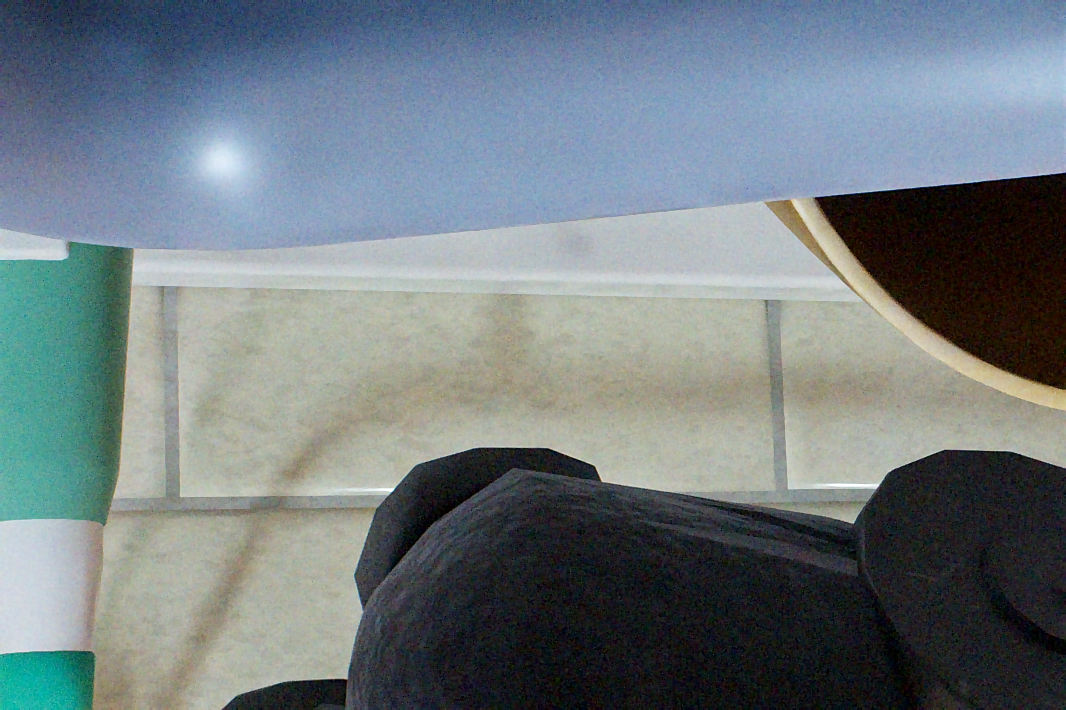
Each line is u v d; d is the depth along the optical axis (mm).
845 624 73
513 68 255
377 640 71
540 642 69
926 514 78
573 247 547
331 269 525
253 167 267
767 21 246
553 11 252
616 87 253
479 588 70
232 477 530
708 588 71
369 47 258
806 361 588
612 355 568
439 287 545
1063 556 79
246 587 527
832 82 247
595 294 563
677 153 256
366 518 540
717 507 76
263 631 527
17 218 258
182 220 269
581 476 78
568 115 256
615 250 551
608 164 258
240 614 526
